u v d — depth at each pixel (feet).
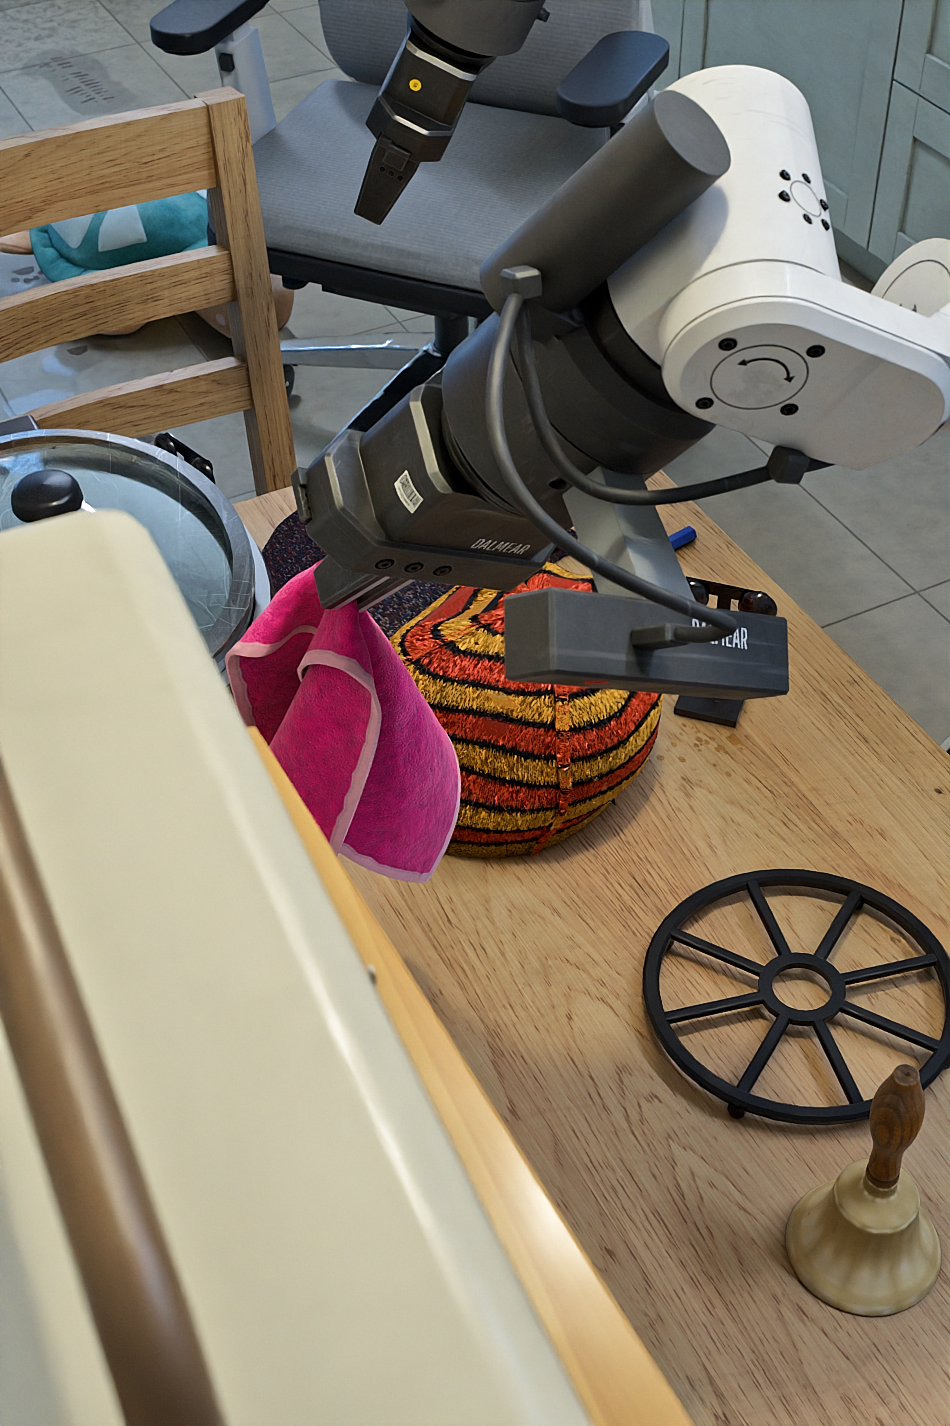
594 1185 3.300
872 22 9.287
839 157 9.956
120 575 1.123
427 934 3.734
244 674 2.852
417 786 2.987
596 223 2.005
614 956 3.686
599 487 2.132
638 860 3.875
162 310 5.391
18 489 3.560
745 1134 3.374
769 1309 3.116
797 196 2.035
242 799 0.986
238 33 7.830
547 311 2.109
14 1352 0.750
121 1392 0.642
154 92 12.336
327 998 0.885
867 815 3.961
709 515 8.798
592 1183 3.303
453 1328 0.756
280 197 7.670
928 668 7.977
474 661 3.625
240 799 0.985
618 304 2.101
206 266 5.359
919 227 9.534
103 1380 0.741
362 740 2.729
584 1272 1.261
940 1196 3.271
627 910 3.774
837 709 4.207
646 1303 3.128
